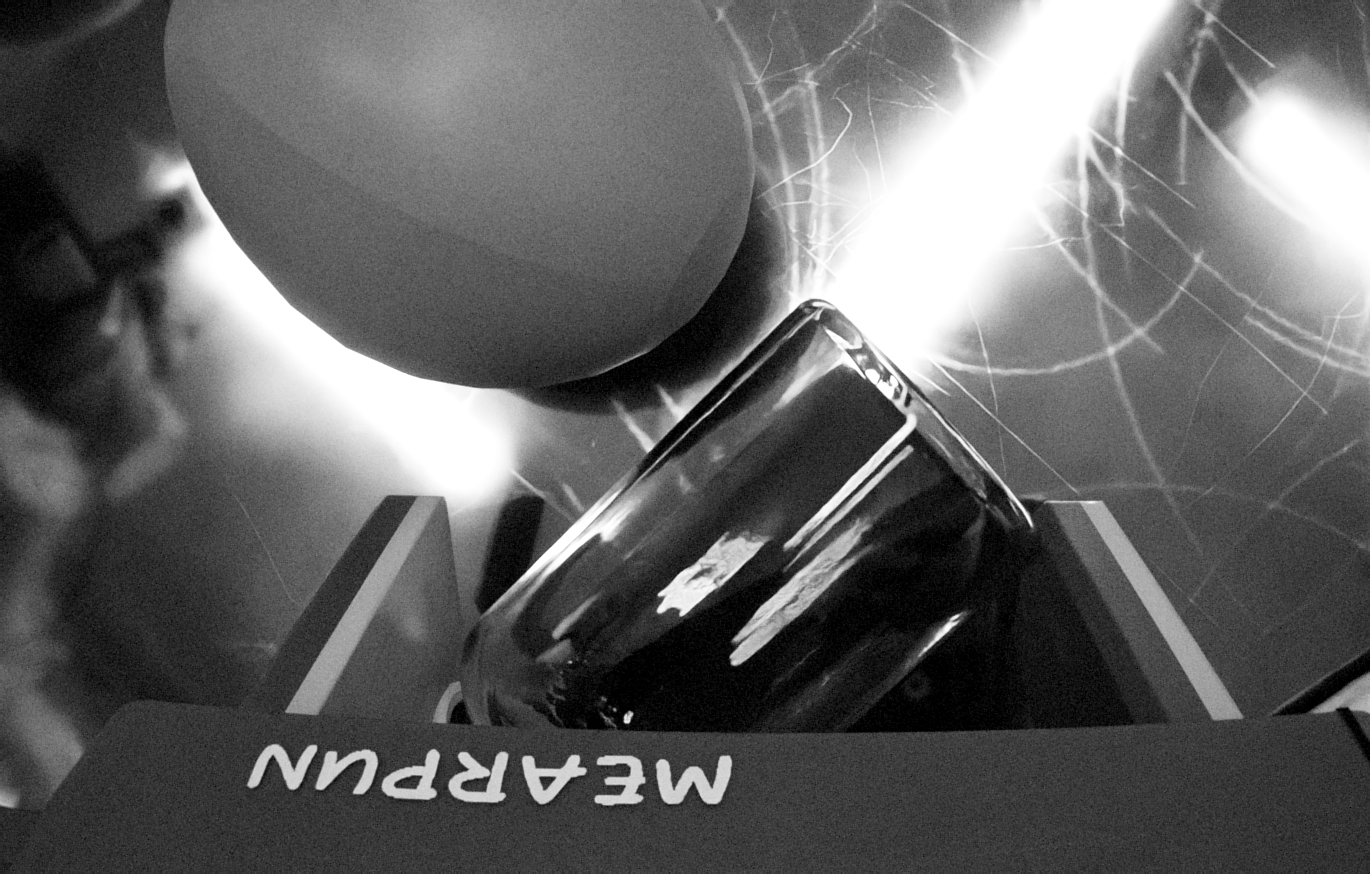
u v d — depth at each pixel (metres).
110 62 0.177
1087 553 0.121
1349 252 0.148
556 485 0.160
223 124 0.114
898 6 0.159
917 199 0.157
